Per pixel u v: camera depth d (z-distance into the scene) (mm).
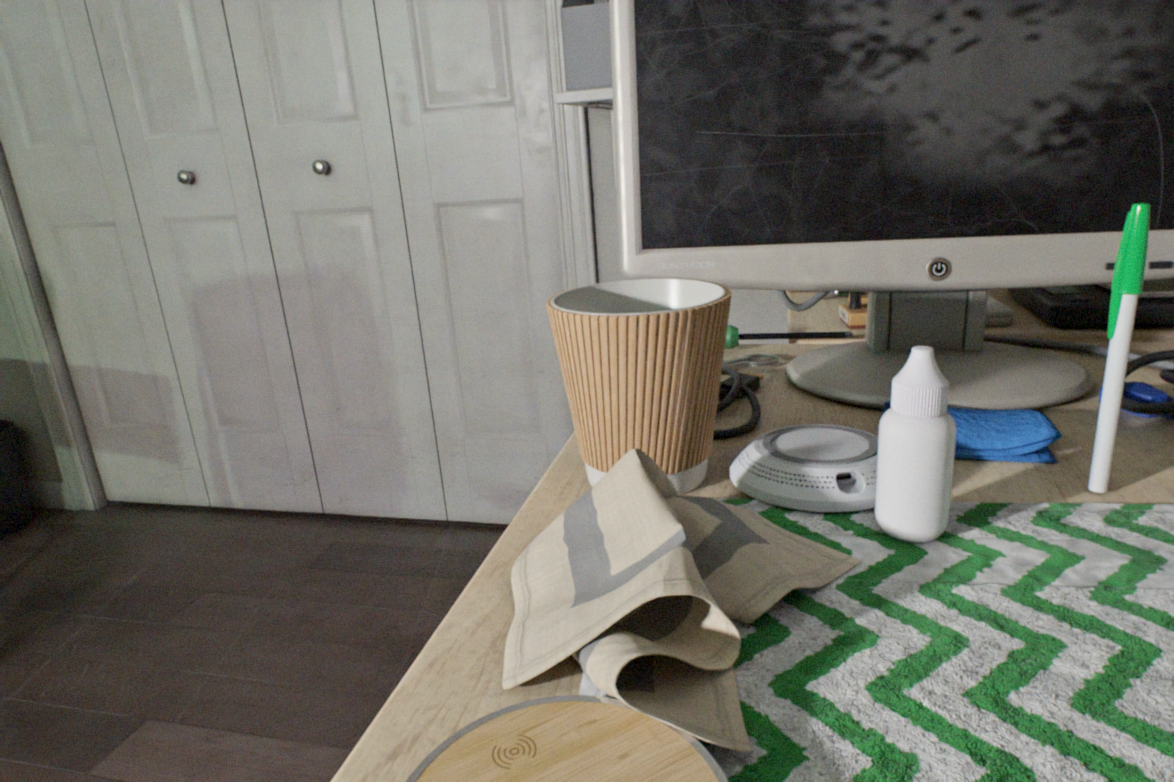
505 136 1632
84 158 1911
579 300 457
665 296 467
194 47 1749
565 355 413
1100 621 292
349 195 1765
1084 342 650
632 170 595
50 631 1657
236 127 1781
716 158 580
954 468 436
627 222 605
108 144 1881
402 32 1615
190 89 1780
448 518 1990
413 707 279
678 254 601
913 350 338
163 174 1870
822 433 444
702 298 449
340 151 1736
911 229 557
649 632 301
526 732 243
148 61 1784
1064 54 508
